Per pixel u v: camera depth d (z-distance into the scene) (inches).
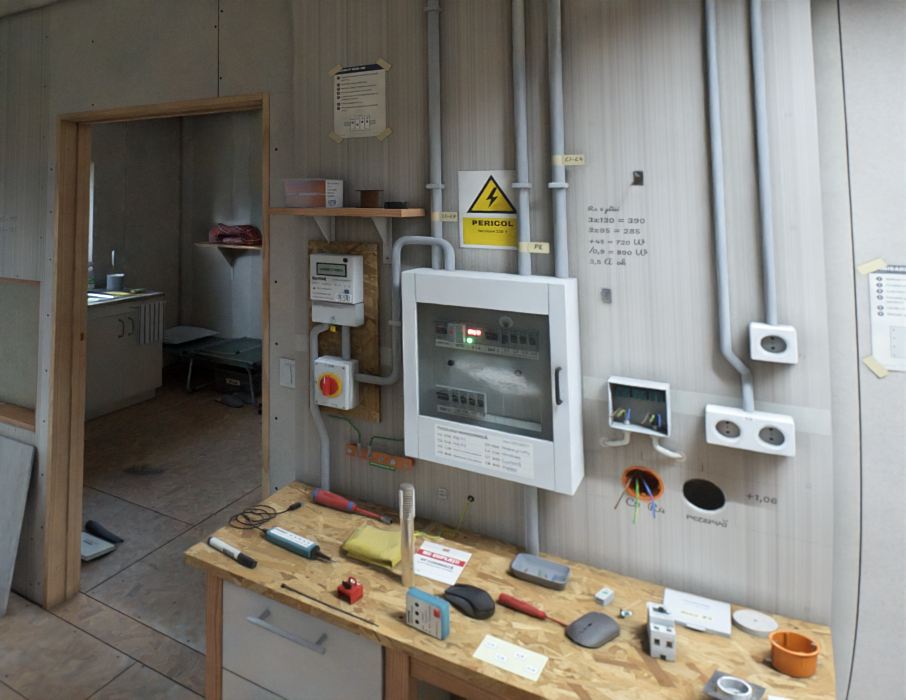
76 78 101.21
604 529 54.06
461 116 62.67
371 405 65.72
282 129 78.97
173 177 241.27
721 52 51.42
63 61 103.21
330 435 68.63
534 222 58.42
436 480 62.10
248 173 226.91
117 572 107.57
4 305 116.90
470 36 62.65
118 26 96.49
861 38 49.71
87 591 102.51
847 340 49.16
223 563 54.71
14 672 84.73
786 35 49.20
